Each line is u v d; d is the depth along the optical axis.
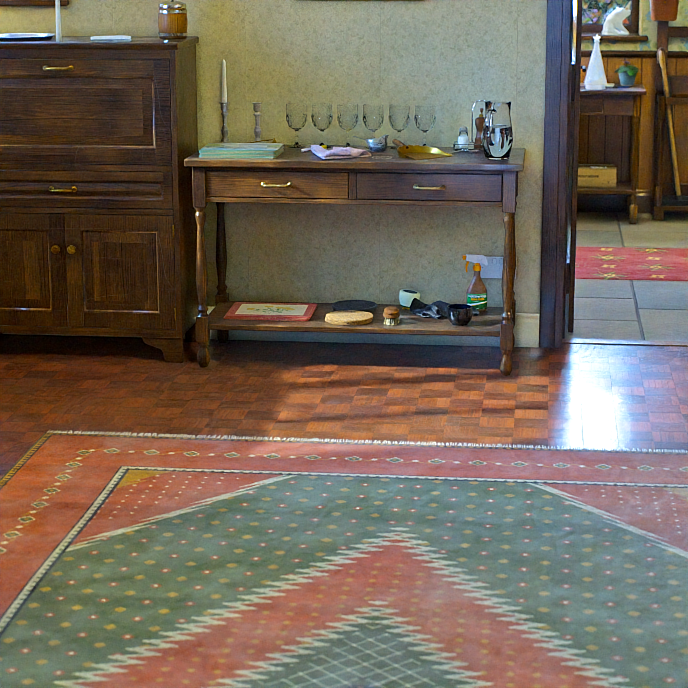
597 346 6.996
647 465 5.446
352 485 5.260
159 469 5.416
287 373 6.587
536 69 6.737
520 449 5.615
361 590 4.433
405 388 6.372
